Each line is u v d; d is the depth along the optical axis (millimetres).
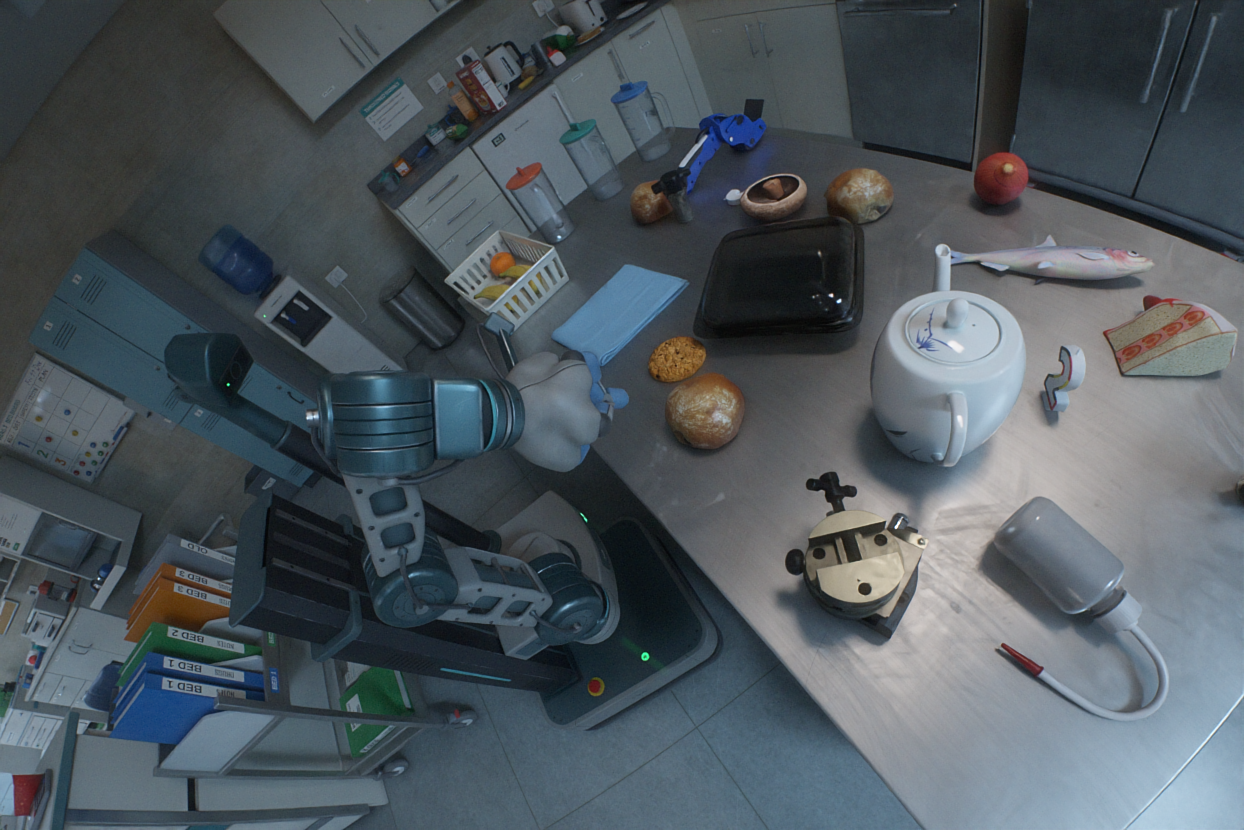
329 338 2388
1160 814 567
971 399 298
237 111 1686
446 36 1883
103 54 1233
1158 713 229
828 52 1446
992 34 946
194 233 1939
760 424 524
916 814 294
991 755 285
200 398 490
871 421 456
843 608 342
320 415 320
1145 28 559
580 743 1296
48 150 1338
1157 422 299
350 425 268
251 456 2505
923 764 308
